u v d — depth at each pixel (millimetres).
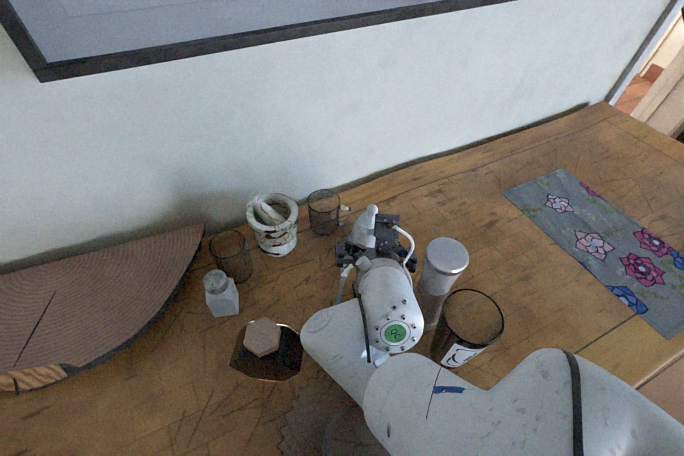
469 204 840
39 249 636
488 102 934
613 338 631
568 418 204
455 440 216
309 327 436
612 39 992
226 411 545
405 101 794
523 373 241
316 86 663
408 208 829
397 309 404
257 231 670
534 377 231
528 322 646
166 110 567
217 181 711
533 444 197
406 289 445
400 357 317
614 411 206
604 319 657
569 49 934
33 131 503
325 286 694
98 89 503
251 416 542
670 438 198
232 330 631
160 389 559
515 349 615
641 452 202
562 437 198
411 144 910
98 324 568
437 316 604
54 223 614
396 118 819
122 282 618
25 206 571
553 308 666
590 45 964
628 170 950
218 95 589
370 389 306
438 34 706
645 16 987
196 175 678
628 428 203
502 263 731
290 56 598
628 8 927
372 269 497
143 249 664
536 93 1006
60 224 620
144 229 711
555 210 843
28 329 549
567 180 916
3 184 533
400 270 500
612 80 1152
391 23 641
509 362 603
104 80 498
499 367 599
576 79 1050
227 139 655
